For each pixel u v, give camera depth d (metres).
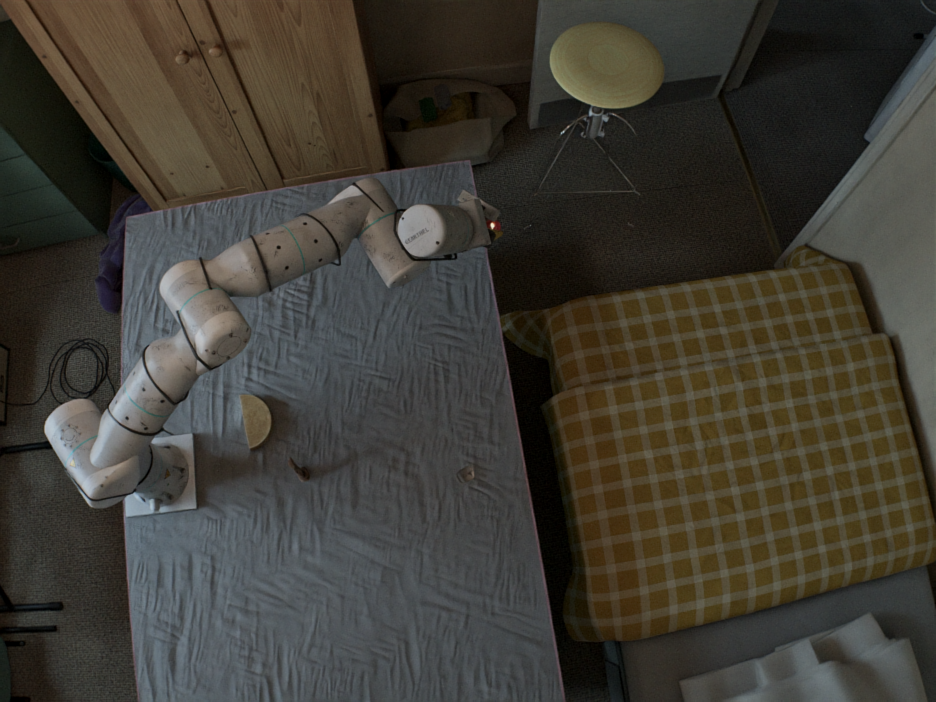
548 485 2.394
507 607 1.569
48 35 1.584
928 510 1.747
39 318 2.630
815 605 1.730
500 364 1.757
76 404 1.301
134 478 1.301
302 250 1.281
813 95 2.920
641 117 2.876
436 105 2.694
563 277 2.642
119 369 2.554
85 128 2.593
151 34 1.682
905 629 1.692
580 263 2.660
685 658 1.694
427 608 1.571
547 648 1.537
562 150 2.825
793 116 2.880
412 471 1.675
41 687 2.168
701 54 2.599
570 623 1.814
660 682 1.676
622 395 1.847
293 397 1.738
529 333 2.122
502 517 1.636
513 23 2.620
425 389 1.739
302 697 1.507
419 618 1.564
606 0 2.234
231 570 1.602
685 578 1.706
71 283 2.677
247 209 1.914
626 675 1.829
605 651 2.109
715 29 2.470
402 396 1.735
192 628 1.558
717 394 1.844
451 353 1.768
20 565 2.312
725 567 1.711
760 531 1.738
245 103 2.004
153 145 2.106
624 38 2.018
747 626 1.720
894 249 1.871
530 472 2.410
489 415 1.716
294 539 1.626
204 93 1.928
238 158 2.246
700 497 1.771
